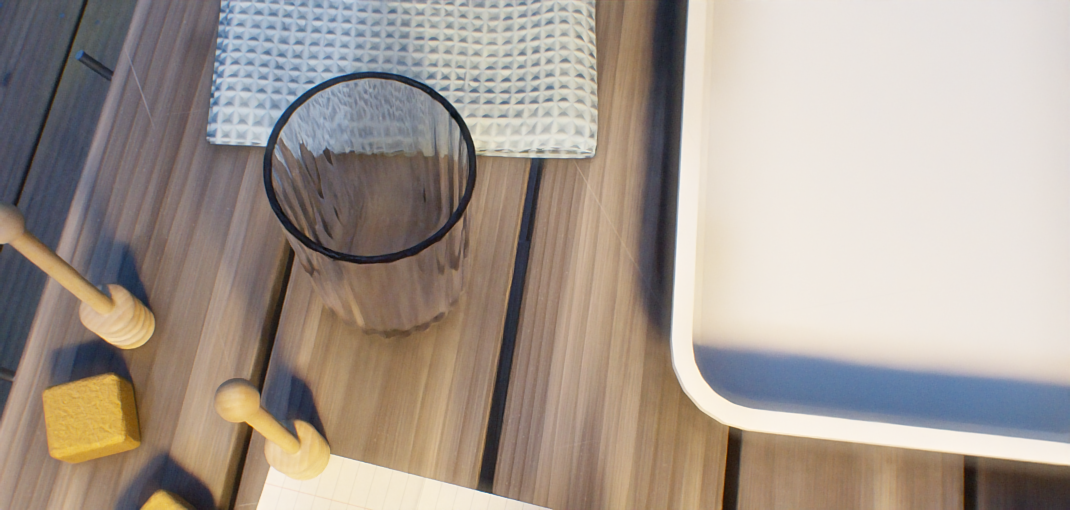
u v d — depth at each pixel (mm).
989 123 398
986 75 405
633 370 360
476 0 400
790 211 381
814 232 378
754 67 400
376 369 355
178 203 371
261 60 383
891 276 374
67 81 1310
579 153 385
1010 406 361
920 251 378
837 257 376
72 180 1267
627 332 365
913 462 355
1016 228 384
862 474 353
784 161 387
